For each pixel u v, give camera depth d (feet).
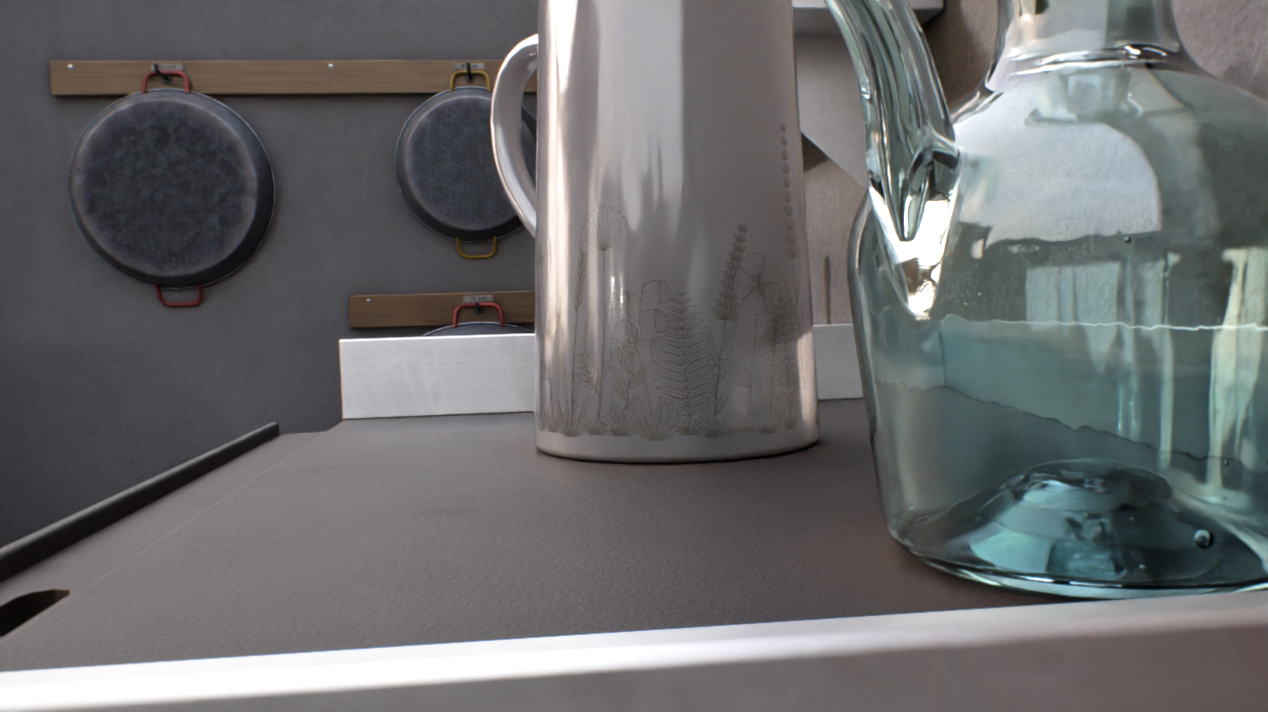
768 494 1.171
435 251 8.928
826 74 2.873
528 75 1.833
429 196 8.690
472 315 8.903
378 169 8.843
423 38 8.837
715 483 1.253
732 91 1.419
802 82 2.866
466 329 8.786
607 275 1.424
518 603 0.767
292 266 8.797
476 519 1.079
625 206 1.412
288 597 0.802
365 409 2.136
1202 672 0.172
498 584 0.822
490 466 1.441
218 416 8.777
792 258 1.486
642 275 1.407
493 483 1.299
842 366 2.248
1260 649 0.173
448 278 8.950
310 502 1.205
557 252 1.484
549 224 1.503
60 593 0.948
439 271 8.939
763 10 1.453
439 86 8.788
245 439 1.867
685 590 0.789
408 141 8.630
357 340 2.128
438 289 8.945
